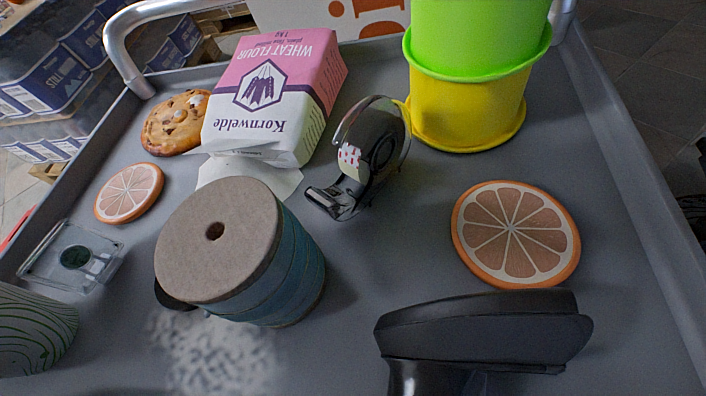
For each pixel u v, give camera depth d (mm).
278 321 183
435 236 212
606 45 1387
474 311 129
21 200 1851
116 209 298
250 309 154
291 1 436
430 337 135
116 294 251
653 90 1201
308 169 275
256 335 205
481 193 213
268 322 179
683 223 160
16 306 205
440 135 243
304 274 174
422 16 181
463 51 178
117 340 228
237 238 145
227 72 306
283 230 150
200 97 352
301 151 260
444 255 203
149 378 206
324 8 439
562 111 242
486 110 211
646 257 174
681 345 151
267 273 142
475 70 186
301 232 176
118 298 248
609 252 180
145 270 257
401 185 241
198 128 328
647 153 185
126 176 323
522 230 193
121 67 384
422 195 232
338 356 185
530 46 181
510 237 192
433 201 227
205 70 389
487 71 186
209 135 281
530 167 223
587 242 186
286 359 192
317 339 194
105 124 374
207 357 205
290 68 282
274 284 151
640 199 187
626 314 163
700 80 1174
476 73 187
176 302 221
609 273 175
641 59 1297
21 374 216
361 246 221
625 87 1240
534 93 259
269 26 473
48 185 1868
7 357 200
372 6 428
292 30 306
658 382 145
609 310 165
